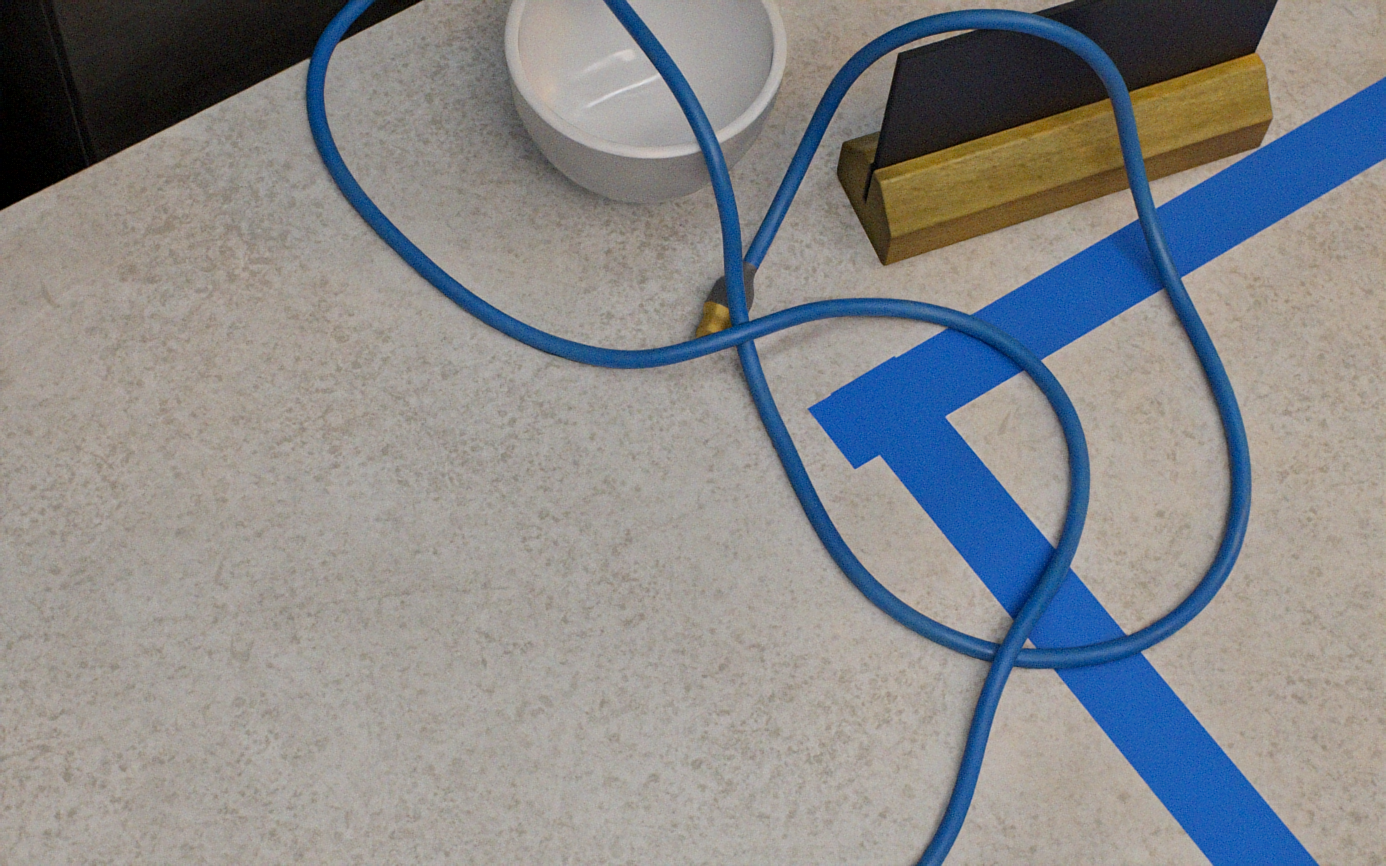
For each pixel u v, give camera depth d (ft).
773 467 2.695
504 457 2.681
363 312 2.758
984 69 2.660
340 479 2.657
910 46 2.981
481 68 2.927
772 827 2.498
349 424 2.689
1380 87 2.990
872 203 2.792
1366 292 2.850
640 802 2.502
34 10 3.978
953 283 2.823
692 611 2.607
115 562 2.595
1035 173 2.802
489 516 2.646
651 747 2.531
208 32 4.097
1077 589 2.645
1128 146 2.765
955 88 2.671
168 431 2.672
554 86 2.838
